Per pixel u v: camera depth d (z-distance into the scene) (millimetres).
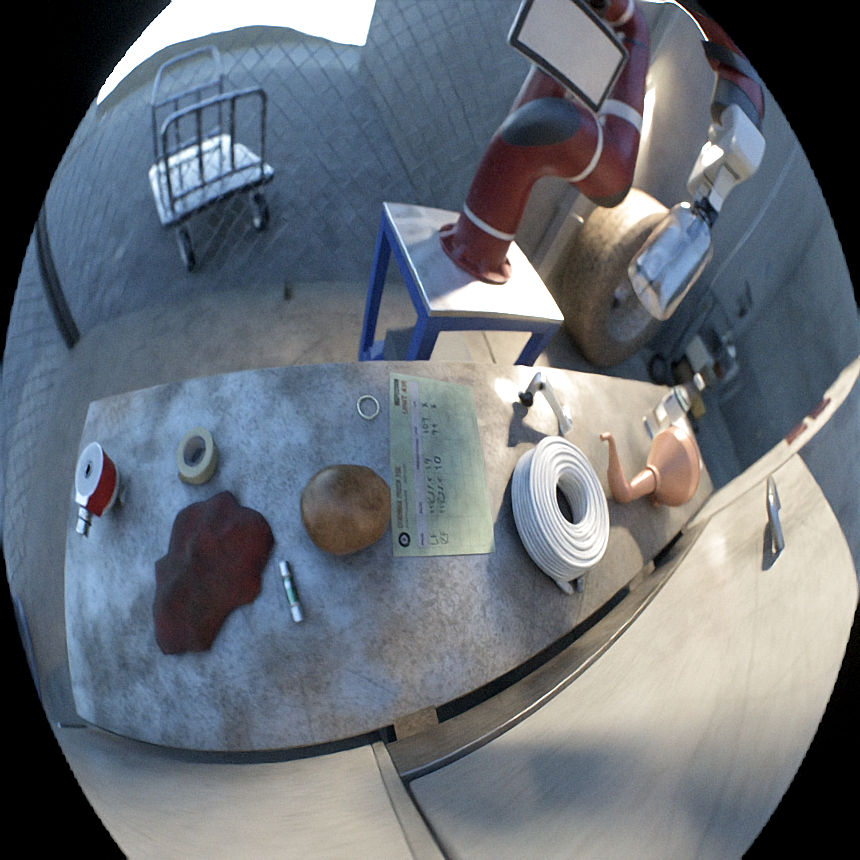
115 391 658
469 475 399
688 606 217
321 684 243
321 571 289
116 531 194
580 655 288
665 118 700
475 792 134
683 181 991
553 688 240
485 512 385
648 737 101
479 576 348
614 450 427
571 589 370
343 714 238
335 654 260
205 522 235
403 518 344
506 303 591
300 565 283
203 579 215
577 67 277
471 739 205
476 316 554
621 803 71
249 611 243
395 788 153
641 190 1092
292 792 146
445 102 1364
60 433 452
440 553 343
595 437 543
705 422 2773
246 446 307
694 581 264
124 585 181
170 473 254
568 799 95
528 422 483
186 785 110
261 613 248
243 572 240
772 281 1777
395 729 247
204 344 897
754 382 2876
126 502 213
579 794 94
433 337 555
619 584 421
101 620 147
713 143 146
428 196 1751
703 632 152
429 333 542
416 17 1591
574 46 243
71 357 550
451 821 111
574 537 353
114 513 199
